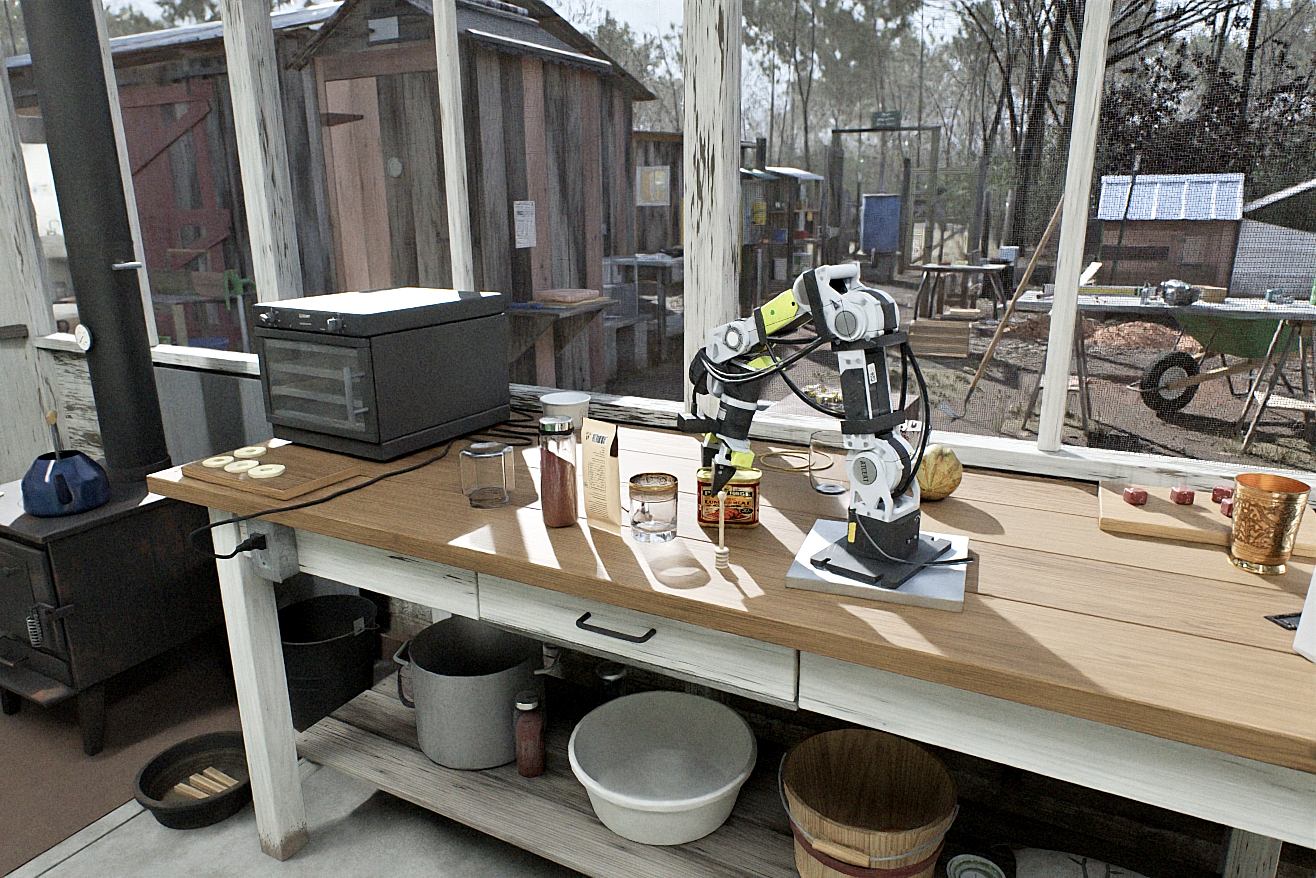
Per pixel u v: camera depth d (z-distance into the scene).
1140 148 14.122
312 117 7.360
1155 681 0.929
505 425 2.001
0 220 3.082
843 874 1.401
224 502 1.568
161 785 2.070
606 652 1.300
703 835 1.604
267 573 1.578
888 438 1.173
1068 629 1.041
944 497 1.465
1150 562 1.224
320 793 2.079
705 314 1.855
